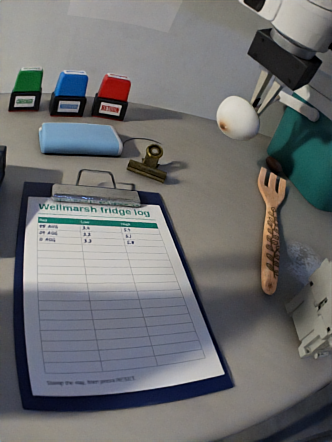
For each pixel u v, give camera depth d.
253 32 0.511
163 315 0.241
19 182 0.301
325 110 0.456
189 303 0.259
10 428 0.133
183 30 0.485
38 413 0.151
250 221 0.398
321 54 0.575
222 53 0.545
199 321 0.248
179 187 0.397
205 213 0.374
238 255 0.337
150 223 0.318
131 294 0.245
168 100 0.606
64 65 0.475
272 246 0.347
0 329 0.184
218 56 0.549
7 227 0.253
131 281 0.255
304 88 0.500
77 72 0.407
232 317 0.269
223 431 0.186
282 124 0.579
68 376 0.177
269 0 0.237
